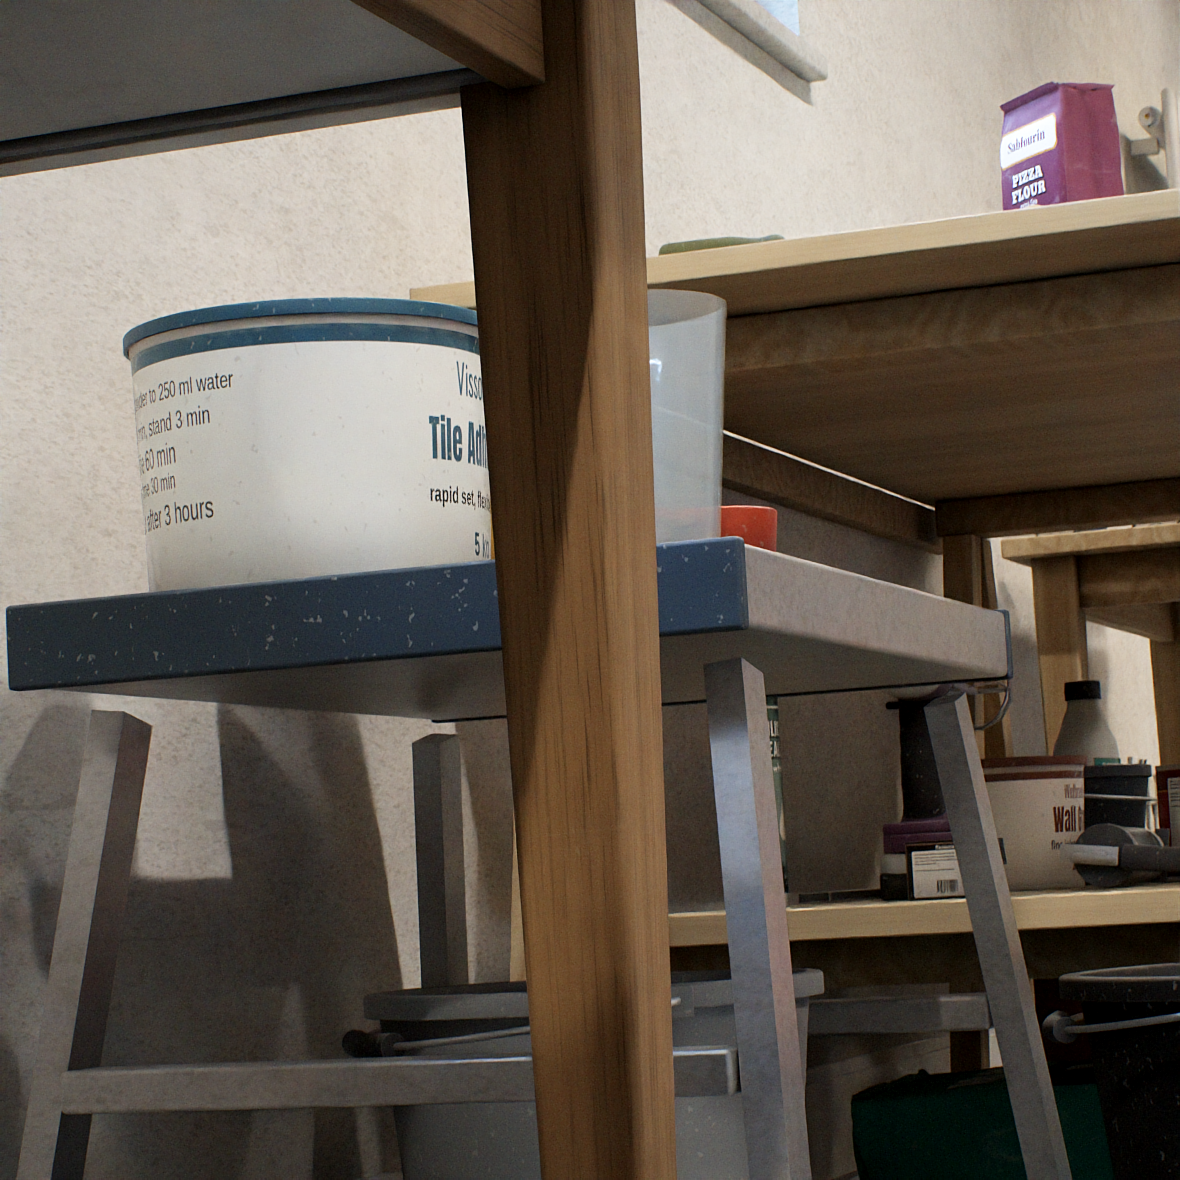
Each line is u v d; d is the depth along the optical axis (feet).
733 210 11.162
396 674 6.111
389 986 7.919
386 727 8.033
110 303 6.866
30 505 6.479
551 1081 4.054
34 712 6.425
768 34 11.491
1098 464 11.937
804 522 11.660
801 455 11.231
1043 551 13.805
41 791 6.424
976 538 12.784
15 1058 6.244
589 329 4.086
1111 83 18.223
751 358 8.369
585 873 4.051
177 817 6.956
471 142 4.159
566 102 4.113
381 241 8.259
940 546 13.140
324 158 7.969
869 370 9.427
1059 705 13.874
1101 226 7.499
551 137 4.118
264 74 4.073
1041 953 8.060
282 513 5.889
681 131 10.686
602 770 4.050
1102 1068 6.575
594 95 4.108
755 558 5.503
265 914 7.314
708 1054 5.371
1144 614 15.673
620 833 4.039
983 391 9.962
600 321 4.085
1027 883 9.719
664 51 10.588
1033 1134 7.068
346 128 8.111
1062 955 8.040
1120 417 10.709
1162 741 16.387
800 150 12.026
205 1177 6.935
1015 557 13.858
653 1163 4.043
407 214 8.435
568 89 4.113
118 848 6.021
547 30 4.129
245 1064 5.737
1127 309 8.010
